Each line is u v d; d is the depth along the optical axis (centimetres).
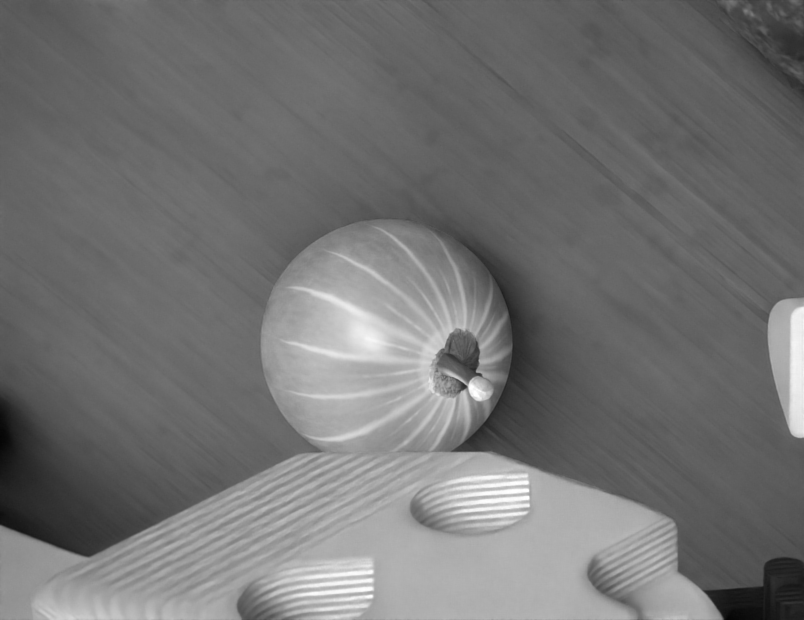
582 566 7.4
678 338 17.3
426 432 15.4
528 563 7.5
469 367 15.2
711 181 17.1
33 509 17.5
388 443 15.3
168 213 17.1
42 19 16.9
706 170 17.1
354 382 15.0
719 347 17.3
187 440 17.4
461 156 17.1
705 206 17.1
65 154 17.1
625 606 7.1
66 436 17.4
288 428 17.4
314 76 17.0
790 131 17.1
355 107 17.0
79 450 17.4
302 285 15.3
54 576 8.3
